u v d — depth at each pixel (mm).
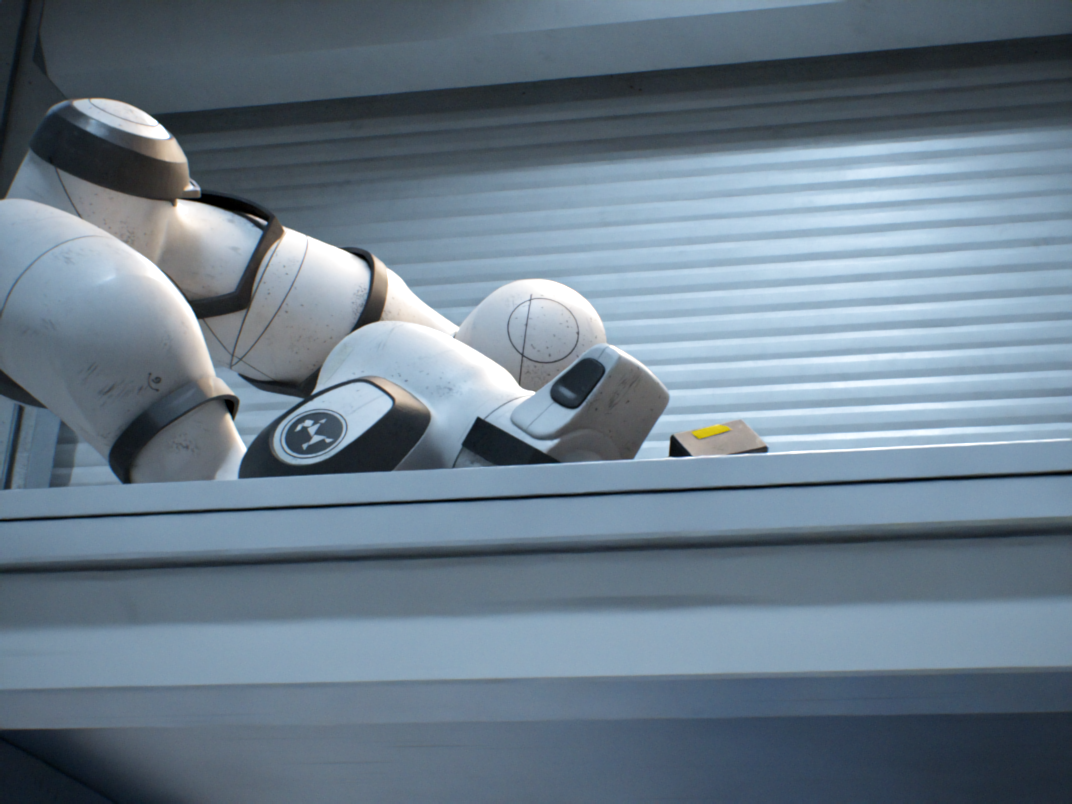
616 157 6245
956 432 5647
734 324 5933
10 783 1168
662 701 859
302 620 884
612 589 854
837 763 1106
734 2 5921
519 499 868
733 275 5991
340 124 6524
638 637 843
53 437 6239
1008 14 5859
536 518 863
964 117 6010
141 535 907
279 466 1294
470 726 1090
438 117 6445
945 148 5988
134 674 895
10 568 927
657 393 1334
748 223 6041
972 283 5804
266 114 6649
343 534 882
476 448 1306
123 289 1439
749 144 6149
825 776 1129
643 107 6283
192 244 1661
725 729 1067
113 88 6477
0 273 1466
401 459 1304
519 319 1608
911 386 5725
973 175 5939
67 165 1573
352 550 881
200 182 6571
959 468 823
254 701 895
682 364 5932
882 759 1095
